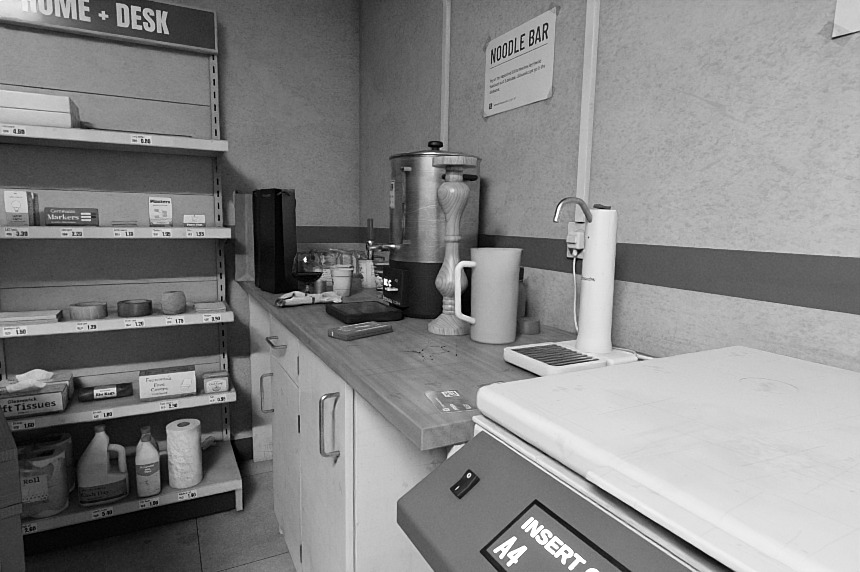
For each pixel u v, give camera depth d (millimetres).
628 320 1076
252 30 2190
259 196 1835
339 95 2395
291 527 1565
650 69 1001
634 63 1034
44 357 1949
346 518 1060
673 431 464
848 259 725
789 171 788
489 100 1486
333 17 2339
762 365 688
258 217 1842
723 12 868
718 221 892
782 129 794
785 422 490
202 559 1707
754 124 831
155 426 2158
